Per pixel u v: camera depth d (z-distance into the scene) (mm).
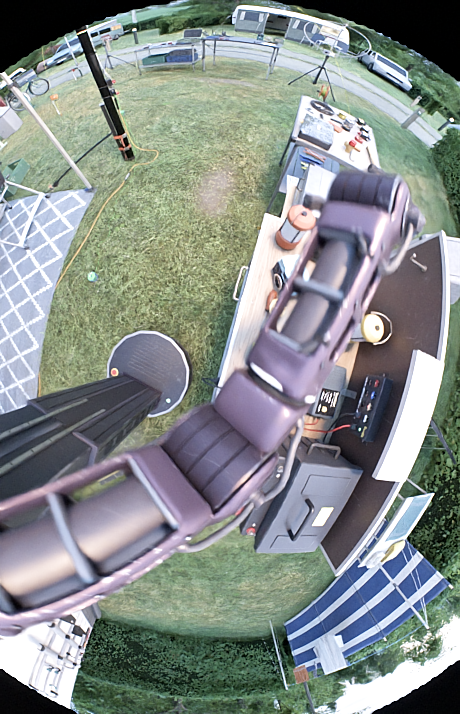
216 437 137
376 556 874
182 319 1310
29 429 331
